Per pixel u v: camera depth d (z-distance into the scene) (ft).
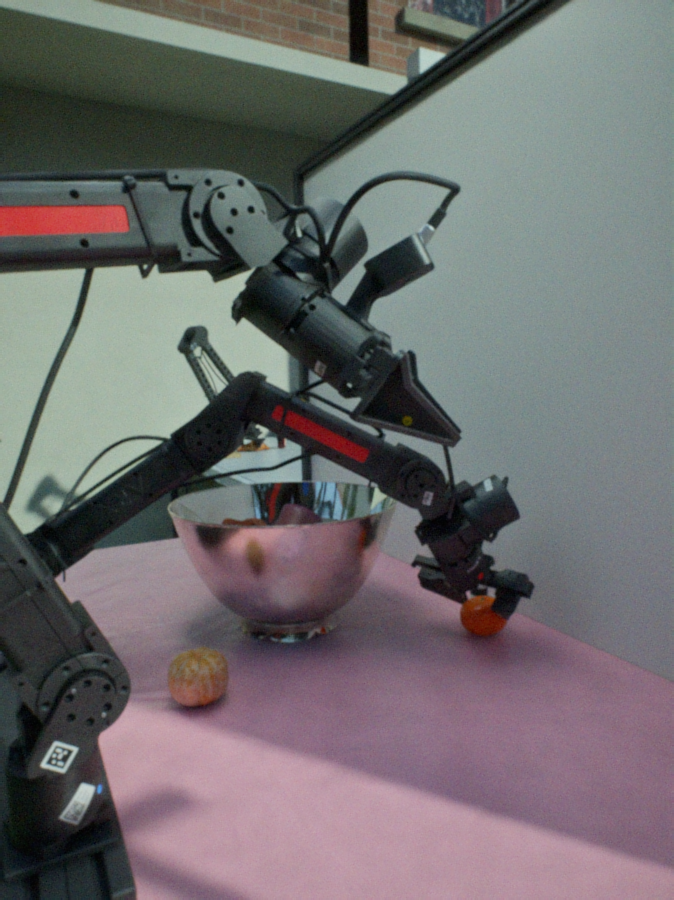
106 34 8.484
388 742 2.047
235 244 1.459
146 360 11.235
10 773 1.377
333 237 1.525
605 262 2.527
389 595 3.418
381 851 1.578
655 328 2.355
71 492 2.749
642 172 2.354
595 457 2.642
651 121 2.307
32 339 10.348
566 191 2.671
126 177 1.362
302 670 2.564
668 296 2.300
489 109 3.039
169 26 8.736
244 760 1.968
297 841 1.619
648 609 2.472
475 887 1.461
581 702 2.268
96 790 1.460
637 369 2.435
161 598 3.450
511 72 2.896
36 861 1.369
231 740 2.078
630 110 2.379
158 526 11.617
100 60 9.166
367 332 1.580
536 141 2.795
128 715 2.248
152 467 2.439
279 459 8.800
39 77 9.634
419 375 3.718
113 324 10.916
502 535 3.185
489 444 3.220
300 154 12.232
